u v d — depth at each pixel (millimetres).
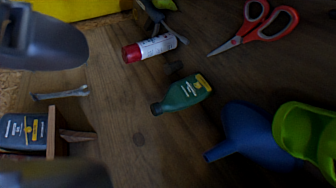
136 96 351
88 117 332
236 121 125
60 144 223
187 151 171
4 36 55
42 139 230
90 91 416
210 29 230
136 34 620
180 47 349
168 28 377
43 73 536
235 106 142
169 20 400
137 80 403
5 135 241
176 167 154
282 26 89
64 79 489
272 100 92
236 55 162
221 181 103
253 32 127
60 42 50
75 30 61
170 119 250
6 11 57
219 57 203
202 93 213
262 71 113
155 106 239
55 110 269
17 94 480
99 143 255
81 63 57
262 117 96
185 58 325
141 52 375
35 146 219
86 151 243
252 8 131
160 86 351
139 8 631
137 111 307
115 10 872
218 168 120
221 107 182
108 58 536
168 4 361
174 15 369
